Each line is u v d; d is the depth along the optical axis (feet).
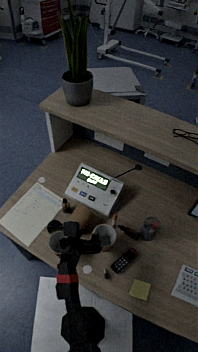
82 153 4.354
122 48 13.560
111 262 3.069
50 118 3.688
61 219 3.478
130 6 13.950
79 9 16.426
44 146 7.822
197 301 2.650
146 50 13.549
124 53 13.031
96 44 13.882
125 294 2.783
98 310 3.134
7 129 8.370
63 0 13.614
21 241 3.219
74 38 2.542
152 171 4.118
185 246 3.214
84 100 3.344
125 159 4.284
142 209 3.620
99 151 4.397
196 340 2.349
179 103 9.750
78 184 3.685
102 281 2.894
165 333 4.283
